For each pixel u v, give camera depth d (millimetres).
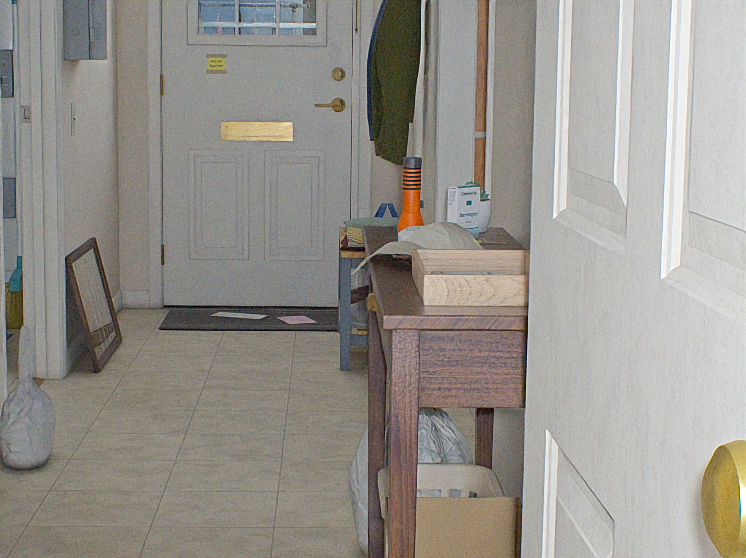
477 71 5286
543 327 1397
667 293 957
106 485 3937
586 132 1214
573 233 1259
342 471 4106
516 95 3062
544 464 1389
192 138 6663
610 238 1140
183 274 6753
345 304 5416
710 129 868
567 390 1282
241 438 4451
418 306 2065
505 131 3245
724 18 841
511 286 2070
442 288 2067
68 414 4720
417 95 6366
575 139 1259
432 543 2601
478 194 2881
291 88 6644
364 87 6642
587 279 1202
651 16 999
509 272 2354
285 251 6752
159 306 6760
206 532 3556
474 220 2880
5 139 6103
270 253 6751
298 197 6714
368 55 5964
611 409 1114
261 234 6737
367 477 3331
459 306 2070
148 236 6721
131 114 6637
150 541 3483
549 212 1369
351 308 5595
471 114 5148
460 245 2628
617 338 1096
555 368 1337
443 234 2627
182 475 4044
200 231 6726
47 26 5059
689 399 905
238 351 5787
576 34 1255
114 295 6589
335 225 6741
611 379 1115
